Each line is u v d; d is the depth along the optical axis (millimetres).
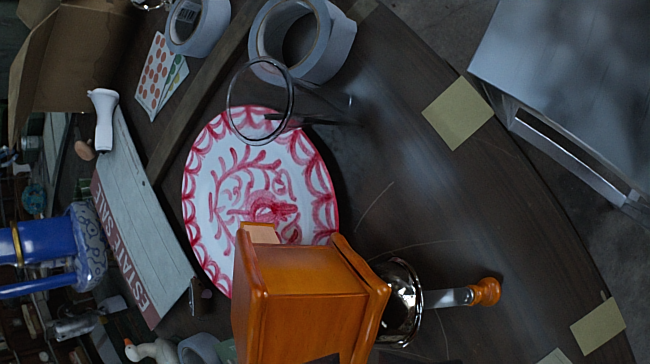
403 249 337
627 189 634
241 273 246
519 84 265
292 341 232
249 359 215
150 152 570
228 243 455
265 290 209
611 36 207
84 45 539
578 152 793
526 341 269
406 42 321
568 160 707
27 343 2222
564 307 249
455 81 299
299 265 273
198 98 458
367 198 355
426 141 319
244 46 426
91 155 716
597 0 208
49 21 404
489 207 290
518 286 276
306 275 258
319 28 319
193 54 455
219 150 445
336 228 351
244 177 430
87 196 1889
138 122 593
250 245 275
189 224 484
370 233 356
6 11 1521
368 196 354
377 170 347
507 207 281
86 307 2729
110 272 2441
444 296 289
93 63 592
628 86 205
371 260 357
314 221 369
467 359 302
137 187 564
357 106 354
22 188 1521
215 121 437
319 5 318
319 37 320
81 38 520
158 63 540
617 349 209
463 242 305
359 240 363
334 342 245
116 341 1478
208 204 472
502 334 283
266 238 341
